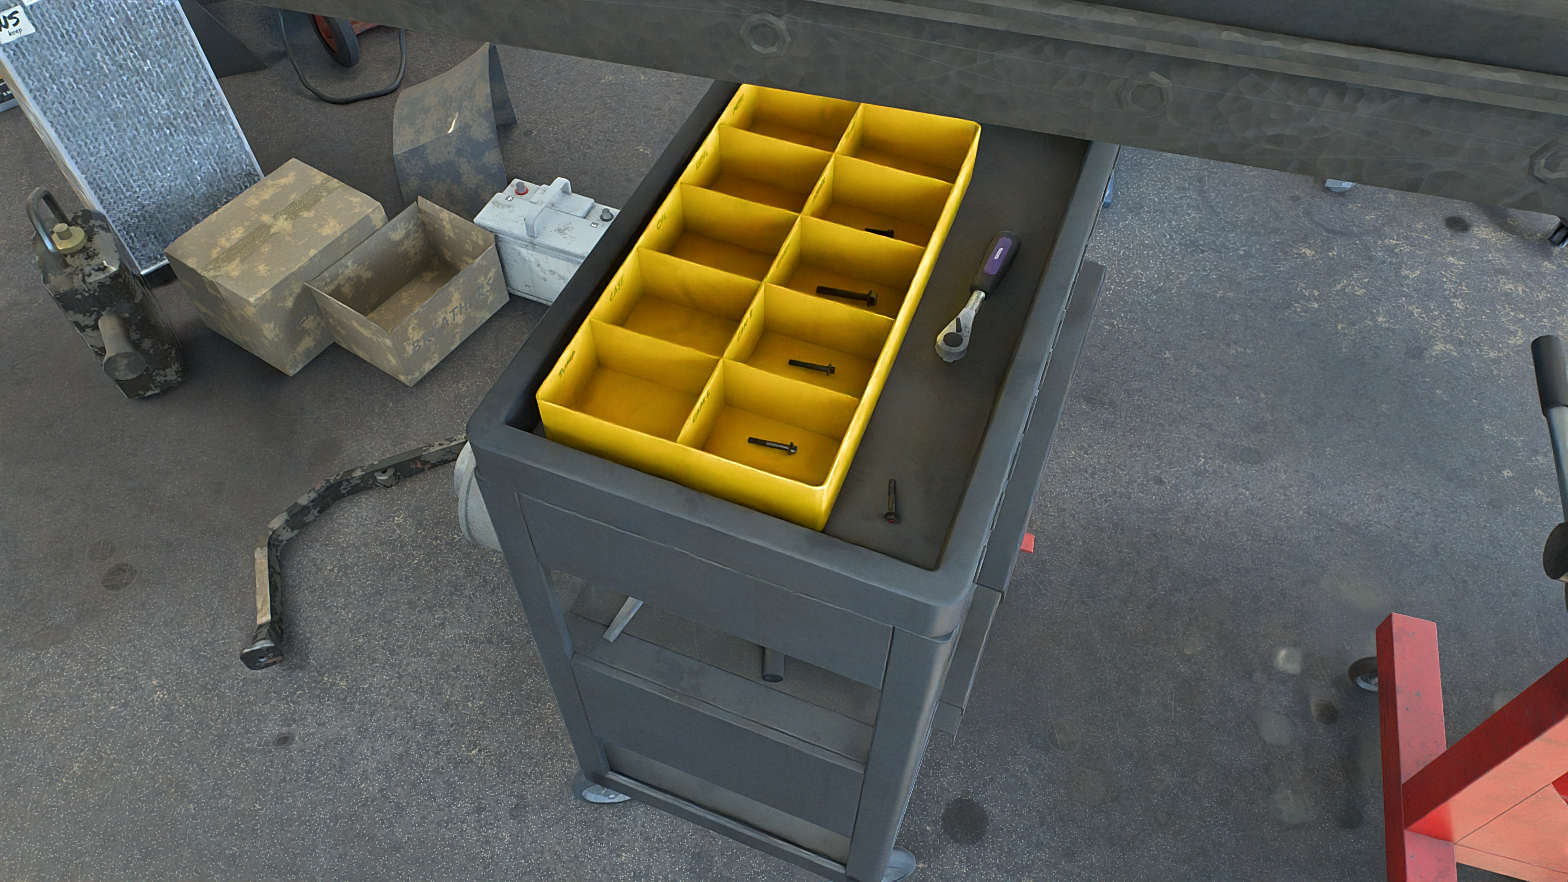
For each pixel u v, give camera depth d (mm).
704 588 1010
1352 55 156
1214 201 2664
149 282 2409
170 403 2238
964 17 163
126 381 2180
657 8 176
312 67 2918
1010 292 1156
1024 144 1302
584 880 1697
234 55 2853
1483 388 2325
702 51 180
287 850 1716
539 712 1858
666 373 1049
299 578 2003
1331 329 2418
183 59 2229
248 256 2182
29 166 2662
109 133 2200
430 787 1779
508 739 1829
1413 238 2598
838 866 1508
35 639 1922
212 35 2795
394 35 3011
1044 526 2099
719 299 1101
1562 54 151
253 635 1934
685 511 926
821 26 172
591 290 1079
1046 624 1974
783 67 179
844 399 982
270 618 1912
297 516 2048
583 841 1733
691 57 182
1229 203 2660
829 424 1018
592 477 945
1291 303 2464
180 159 2331
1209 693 1901
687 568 993
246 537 2052
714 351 1094
